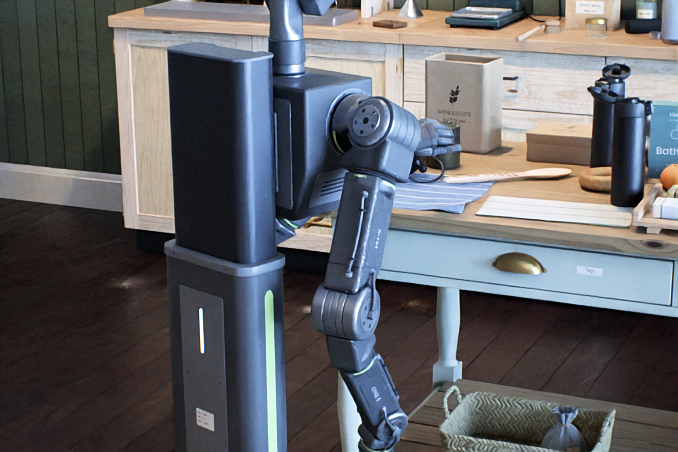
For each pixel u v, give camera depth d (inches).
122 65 208.54
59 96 238.98
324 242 202.48
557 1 199.40
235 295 96.87
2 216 237.74
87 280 205.29
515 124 186.37
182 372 102.70
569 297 111.71
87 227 231.00
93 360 175.75
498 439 130.43
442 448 123.45
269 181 96.47
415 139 96.56
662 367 171.51
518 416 129.49
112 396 165.00
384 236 96.61
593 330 183.69
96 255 216.61
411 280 116.95
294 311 191.82
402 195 119.49
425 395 164.25
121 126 211.36
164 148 209.67
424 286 201.07
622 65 125.29
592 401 139.20
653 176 124.31
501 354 176.11
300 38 99.87
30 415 160.13
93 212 239.44
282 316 99.21
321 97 96.58
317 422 157.45
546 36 183.67
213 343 99.40
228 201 96.17
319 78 99.38
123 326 187.06
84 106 237.48
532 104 184.73
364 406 100.56
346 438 123.49
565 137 128.77
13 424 157.86
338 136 97.94
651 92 178.05
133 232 228.01
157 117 208.78
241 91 93.52
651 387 165.73
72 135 239.96
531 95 184.47
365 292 94.66
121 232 228.08
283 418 101.11
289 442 152.62
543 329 184.24
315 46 195.15
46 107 240.63
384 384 100.27
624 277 109.41
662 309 108.88
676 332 182.67
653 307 109.13
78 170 241.51
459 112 133.58
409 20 198.38
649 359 173.99
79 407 162.10
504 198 117.91
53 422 158.25
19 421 158.61
